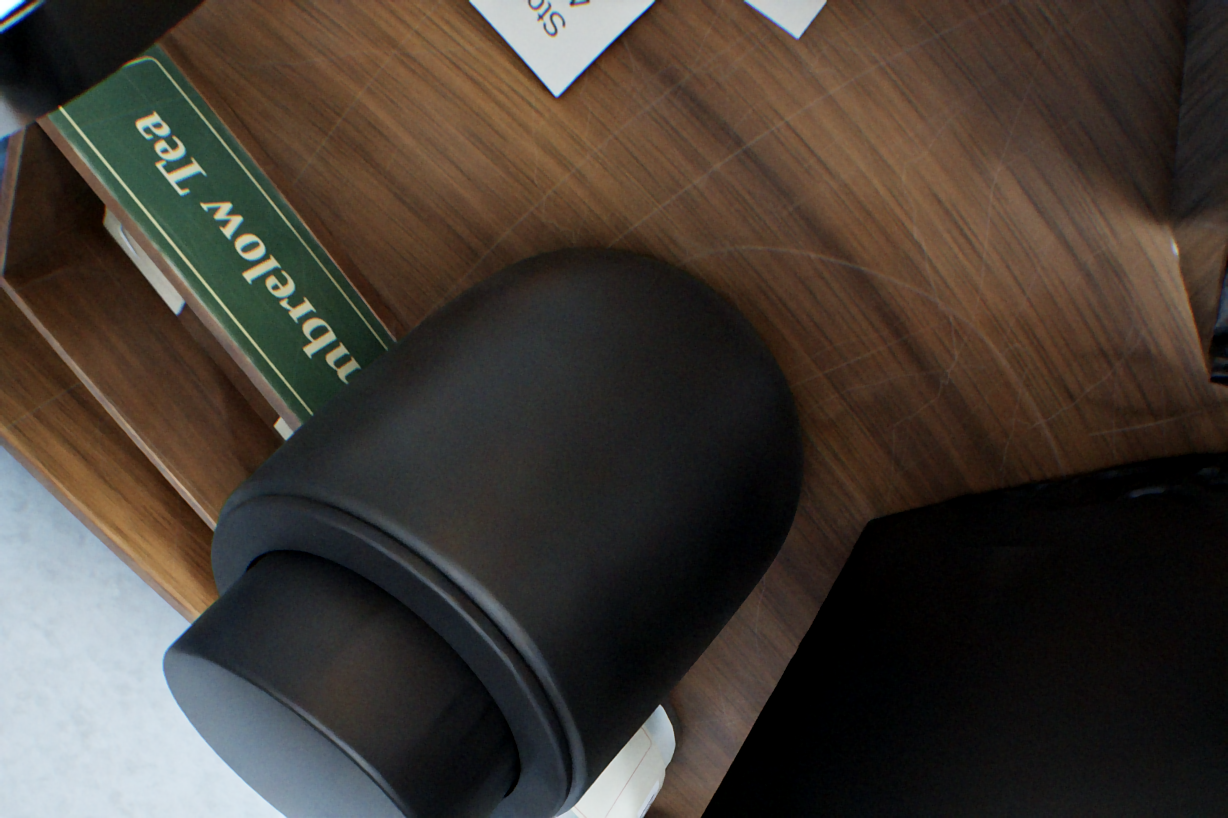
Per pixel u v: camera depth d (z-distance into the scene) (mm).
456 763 114
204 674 105
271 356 166
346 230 170
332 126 143
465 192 149
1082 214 99
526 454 107
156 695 305
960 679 120
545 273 126
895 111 100
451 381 108
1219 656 91
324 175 157
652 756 274
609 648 118
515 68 118
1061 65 80
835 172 115
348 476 99
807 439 170
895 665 133
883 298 132
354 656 102
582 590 112
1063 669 108
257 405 241
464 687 113
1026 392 133
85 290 191
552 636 109
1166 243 95
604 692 121
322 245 172
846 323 141
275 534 107
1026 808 95
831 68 98
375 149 146
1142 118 80
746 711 267
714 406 127
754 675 250
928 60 89
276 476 102
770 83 105
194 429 228
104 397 203
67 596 283
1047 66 81
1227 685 87
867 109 102
